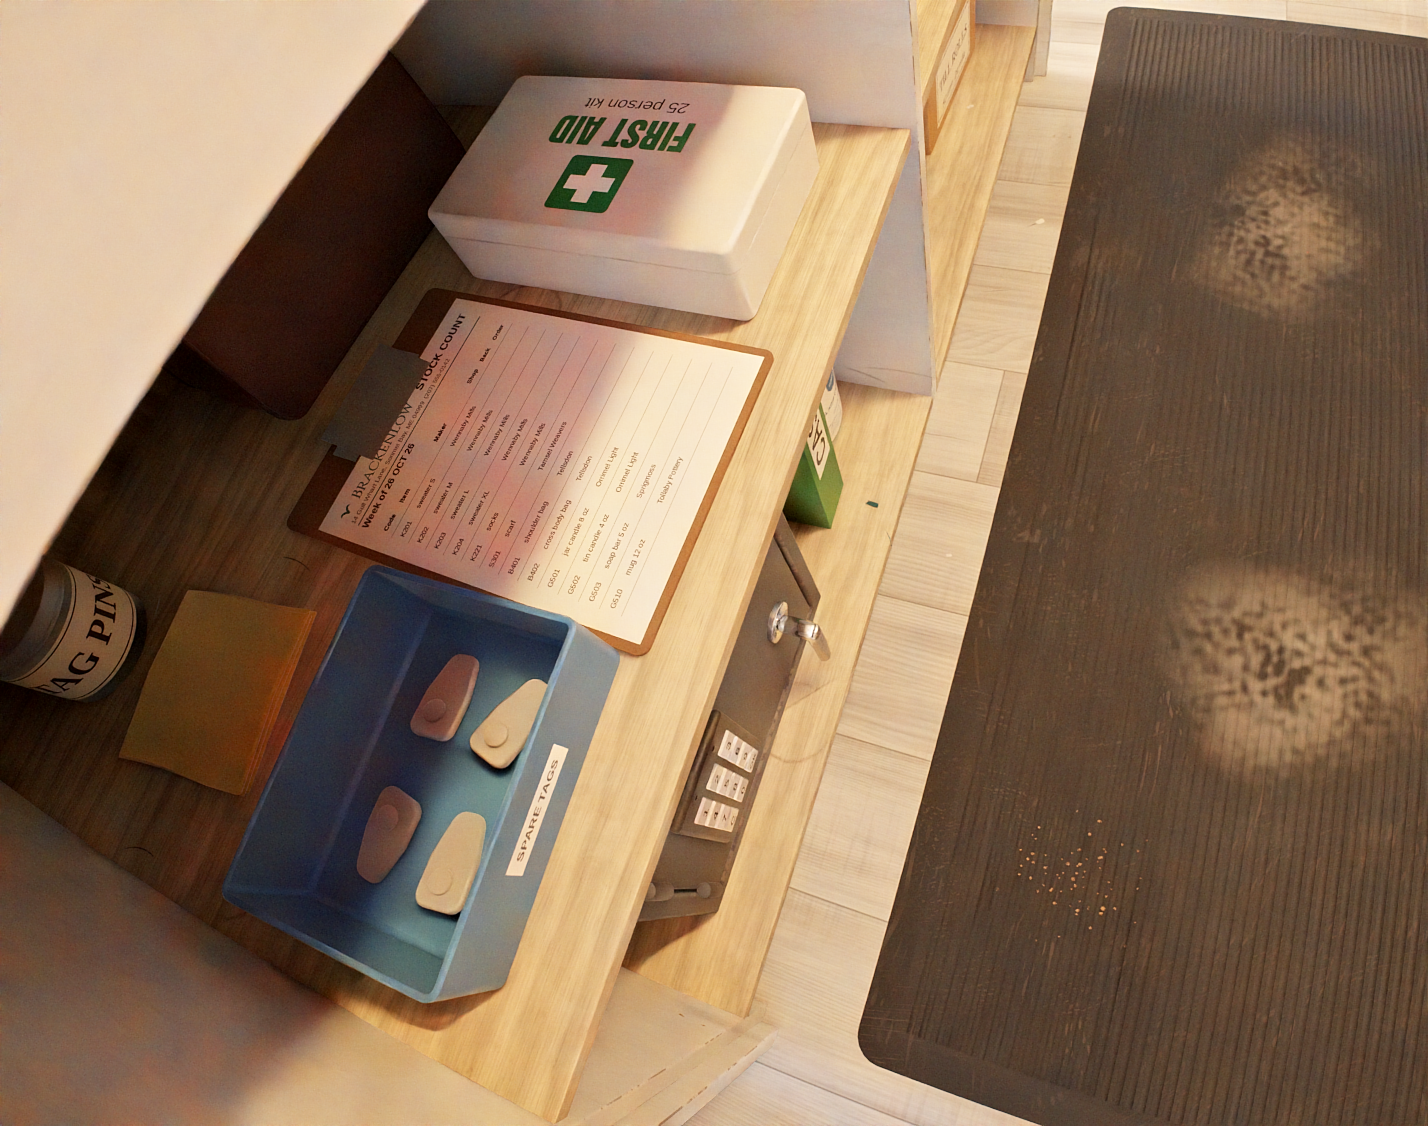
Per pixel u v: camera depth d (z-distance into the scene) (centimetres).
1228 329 106.8
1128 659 91.3
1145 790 85.1
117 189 10.8
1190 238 114.3
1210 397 103.1
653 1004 68.5
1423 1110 66.9
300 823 44.7
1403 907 74.9
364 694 48.3
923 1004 80.5
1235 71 127.0
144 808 50.9
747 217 53.0
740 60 63.0
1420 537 90.2
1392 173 112.6
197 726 51.5
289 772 43.5
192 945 42.7
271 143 12.9
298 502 59.1
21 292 9.9
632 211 55.0
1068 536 99.1
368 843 45.6
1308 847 79.4
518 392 59.3
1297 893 77.7
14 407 10.1
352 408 60.3
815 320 57.3
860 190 61.9
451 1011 42.0
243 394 58.6
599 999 41.0
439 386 61.1
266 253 56.6
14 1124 21.2
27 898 38.2
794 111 56.4
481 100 76.3
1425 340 100.5
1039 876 83.5
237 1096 29.7
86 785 52.5
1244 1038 73.3
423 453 58.6
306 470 60.7
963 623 97.4
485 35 68.4
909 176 68.6
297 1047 36.3
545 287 63.3
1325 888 77.4
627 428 55.9
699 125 57.6
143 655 56.4
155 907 45.6
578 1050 40.1
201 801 50.3
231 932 46.1
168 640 55.1
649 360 58.2
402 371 61.7
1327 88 121.9
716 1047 66.0
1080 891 82.1
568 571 52.0
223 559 58.6
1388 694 83.8
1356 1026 71.4
